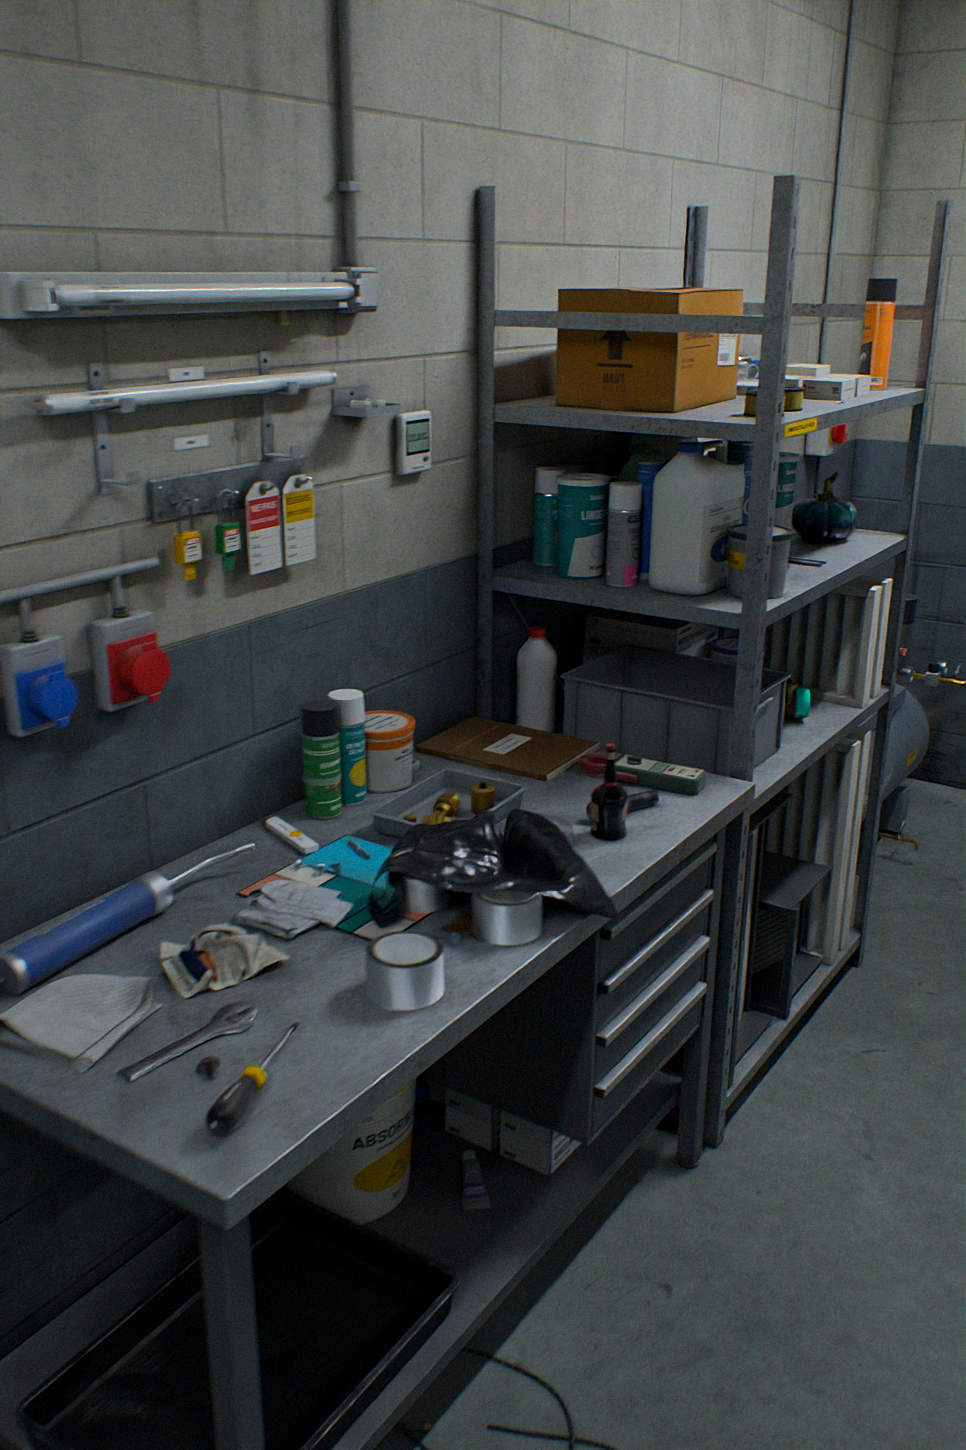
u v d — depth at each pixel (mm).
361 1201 2252
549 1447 2054
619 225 2908
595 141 2757
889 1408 2127
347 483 2294
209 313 1951
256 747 2227
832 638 3081
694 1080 2618
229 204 1943
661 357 2418
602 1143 2485
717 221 3312
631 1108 2589
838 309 3056
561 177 2675
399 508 2433
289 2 1965
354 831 2215
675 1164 2704
